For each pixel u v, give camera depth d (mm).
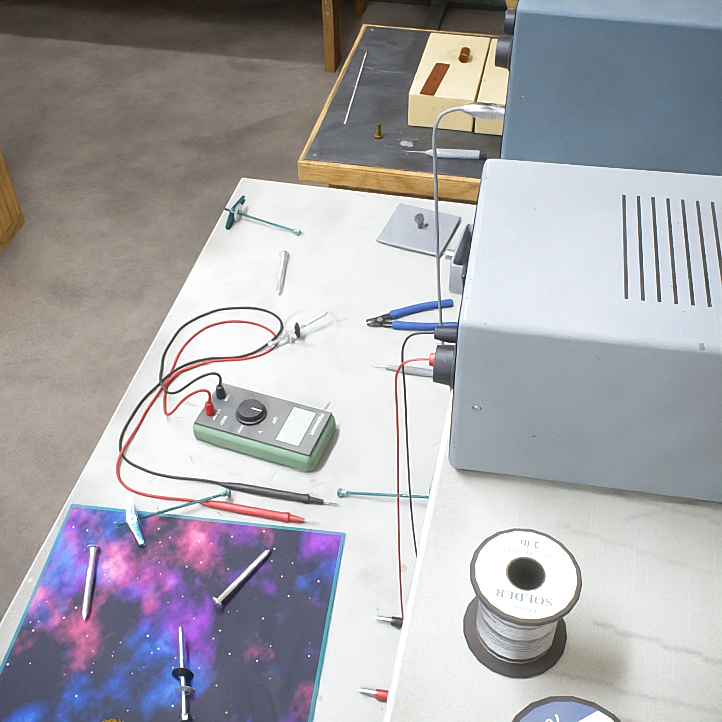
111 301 2549
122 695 922
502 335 490
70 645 960
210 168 2995
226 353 1259
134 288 2585
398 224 1440
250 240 1432
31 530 2025
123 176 2971
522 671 488
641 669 490
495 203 563
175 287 2586
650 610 514
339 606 988
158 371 1238
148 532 1056
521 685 485
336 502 1083
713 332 479
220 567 1022
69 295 2569
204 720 902
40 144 3110
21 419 2251
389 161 1575
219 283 1362
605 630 506
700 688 482
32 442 2200
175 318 1310
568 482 566
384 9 3777
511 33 810
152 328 2470
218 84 3373
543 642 481
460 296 1333
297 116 3210
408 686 485
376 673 935
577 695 481
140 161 3029
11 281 2615
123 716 907
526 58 730
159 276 2620
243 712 907
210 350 1264
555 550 476
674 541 545
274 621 975
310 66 3456
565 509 562
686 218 547
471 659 495
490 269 519
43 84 3392
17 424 2240
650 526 553
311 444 1103
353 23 3694
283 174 2965
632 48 705
